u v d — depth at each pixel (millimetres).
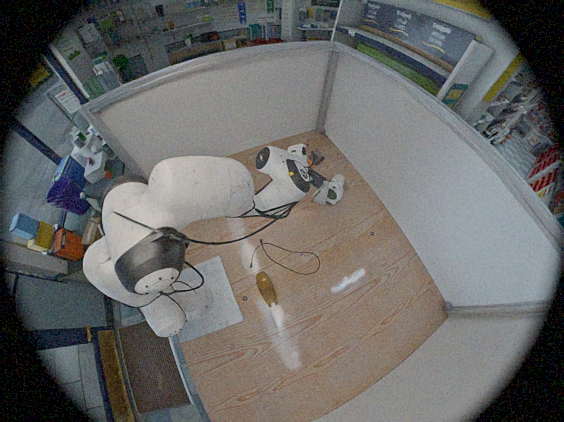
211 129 935
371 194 1033
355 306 738
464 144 458
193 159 247
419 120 589
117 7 1895
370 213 971
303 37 2481
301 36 2459
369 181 1049
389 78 587
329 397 544
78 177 1370
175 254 219
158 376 1134
